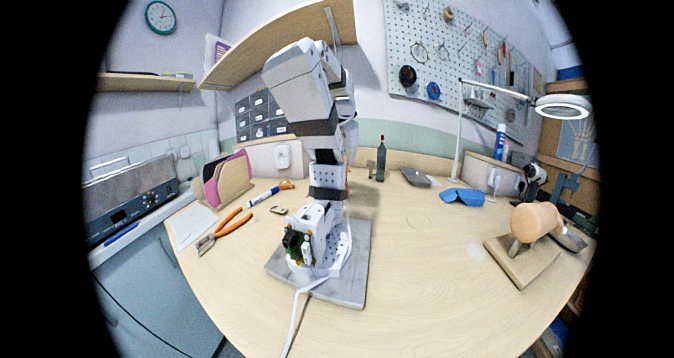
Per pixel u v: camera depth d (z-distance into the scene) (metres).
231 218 0.256
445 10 0.232
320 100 0.101
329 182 0.185
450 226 0.232
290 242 0.111
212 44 0.325
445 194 0.346
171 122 0.317
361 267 0.167
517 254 0.078
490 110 0.357
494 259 0.112
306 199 0.372
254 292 0.124
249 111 0.481
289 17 0.260
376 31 0.427
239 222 0.237
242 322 0.084
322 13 0.271
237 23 0.440
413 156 0.587
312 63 0.076
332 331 0.100
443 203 0.329
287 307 0.119
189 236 0.158
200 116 0.566
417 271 0.158
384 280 0.156
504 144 0.316
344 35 0.407
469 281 0.108
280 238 0.228
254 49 0.365
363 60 0.500
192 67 0.358
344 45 0.485
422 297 0.120
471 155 0.438
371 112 0.584
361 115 0.598
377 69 0.504
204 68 0.343
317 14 0.273
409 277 0.152
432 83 0.414
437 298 0.110
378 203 0.351
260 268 0.161
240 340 0.066
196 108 0.508
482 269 0.112
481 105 0.352
